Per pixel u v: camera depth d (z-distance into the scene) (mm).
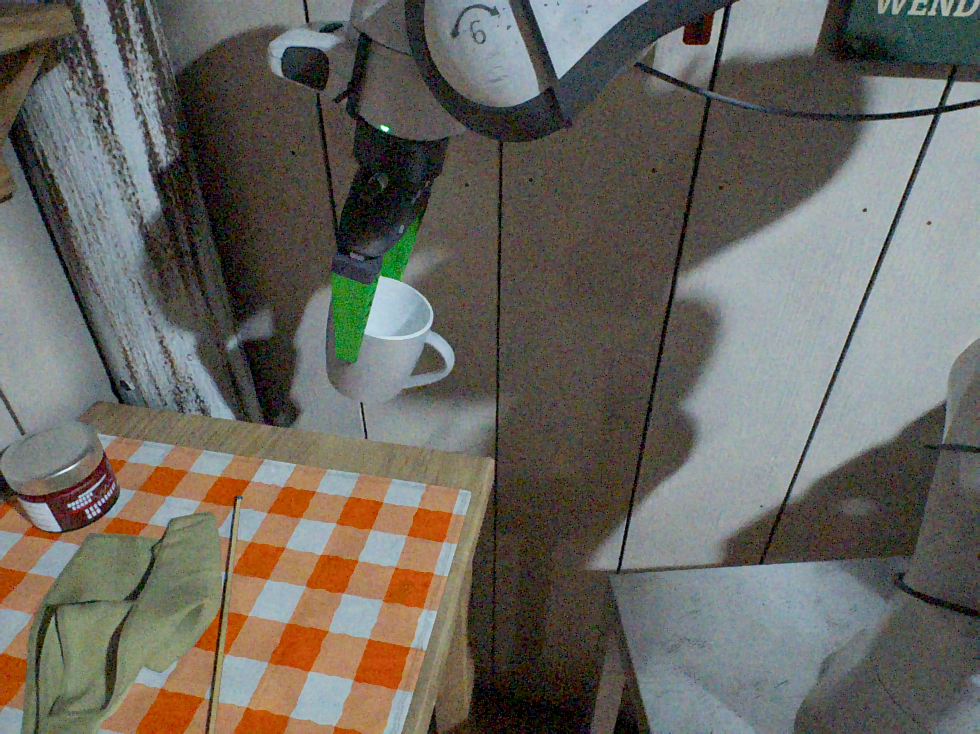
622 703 1146
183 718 455
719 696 609
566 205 644
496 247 685
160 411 714
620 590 699
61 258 667
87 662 478
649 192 620
